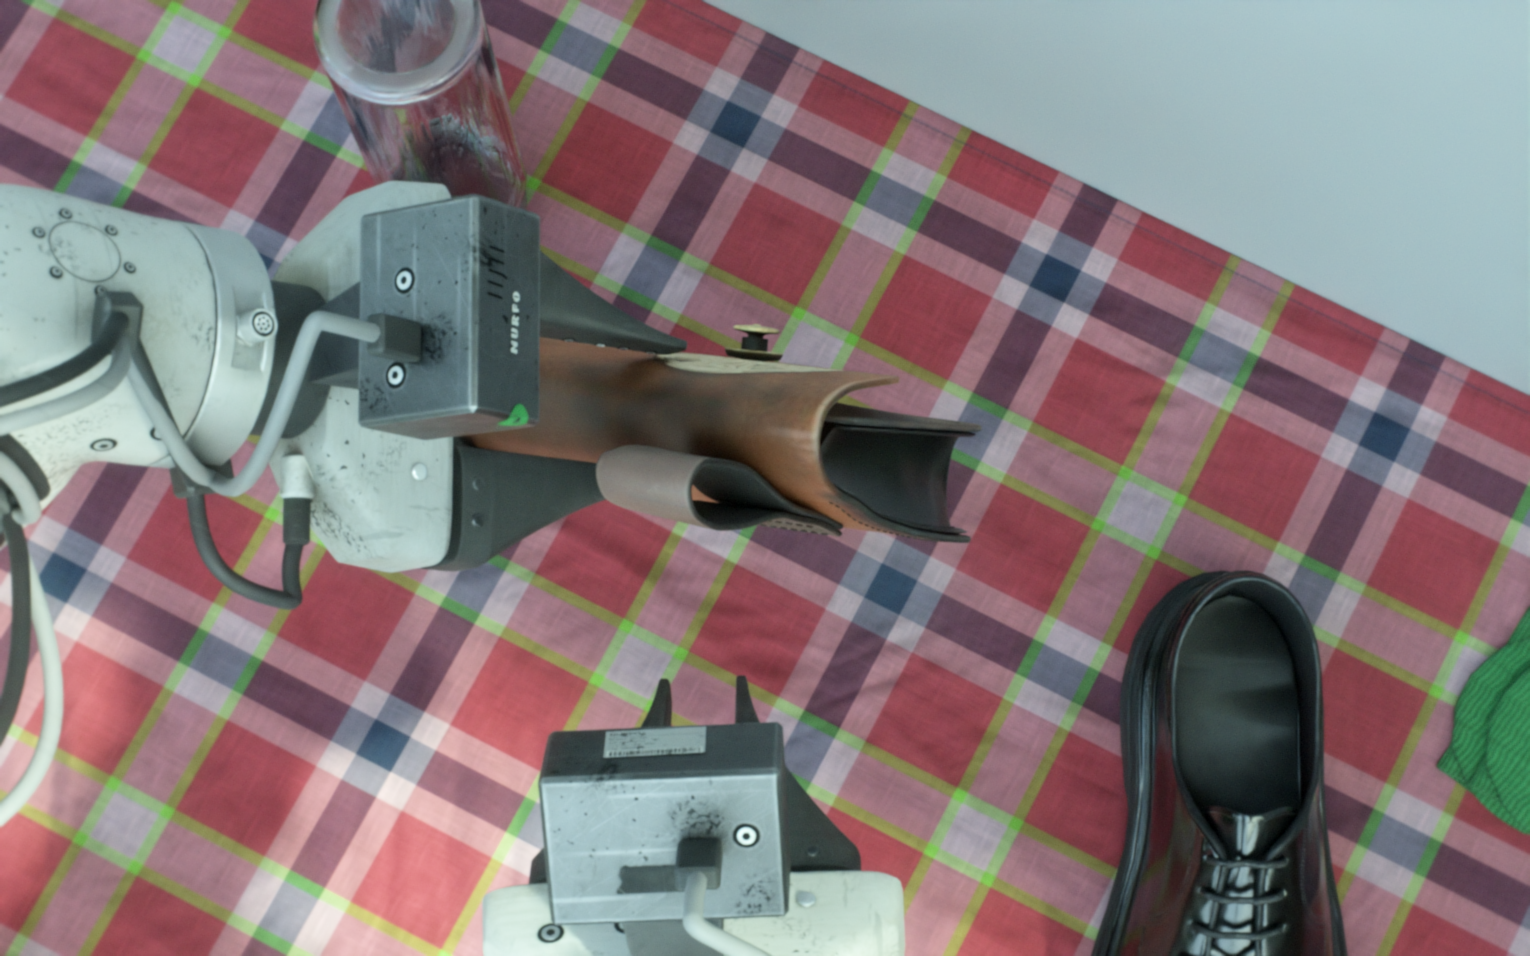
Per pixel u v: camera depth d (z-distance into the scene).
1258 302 1.272
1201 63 1.116
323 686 1.228
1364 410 1.259
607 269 1.276
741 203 1.284
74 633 1.234
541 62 1.301
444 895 1.205
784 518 0.992
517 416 0.850
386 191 0.937
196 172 1.288
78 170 1.288
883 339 1.267
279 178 1.287
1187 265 1.276
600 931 0.854
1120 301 1.272
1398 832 1.212
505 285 0.851
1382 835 1.211
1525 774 1.206
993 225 1.281
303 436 0.919
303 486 0.916
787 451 0.973
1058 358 1.265
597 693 1.227
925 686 1.228
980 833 1.212
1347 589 1.238
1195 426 1.257
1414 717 1.224
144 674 1.229
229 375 0.868
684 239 1.279
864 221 1.282
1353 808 1.214
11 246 0.829
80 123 1.294
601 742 0.795
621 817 0.779
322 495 0.922
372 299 0.860
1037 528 1.245
